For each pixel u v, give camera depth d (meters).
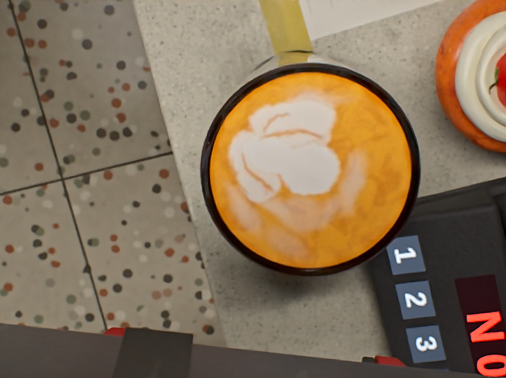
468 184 0.647
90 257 1.650
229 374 0.133
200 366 0.134
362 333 0.666
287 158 0.507
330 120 0.503
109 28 1.580
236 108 0.502
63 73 1.593
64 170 1.623
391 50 0.631
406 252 0.621
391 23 0.628
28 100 1.601
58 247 1.647
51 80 1.595
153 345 0.136
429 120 0.639
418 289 0.625
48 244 1.646
